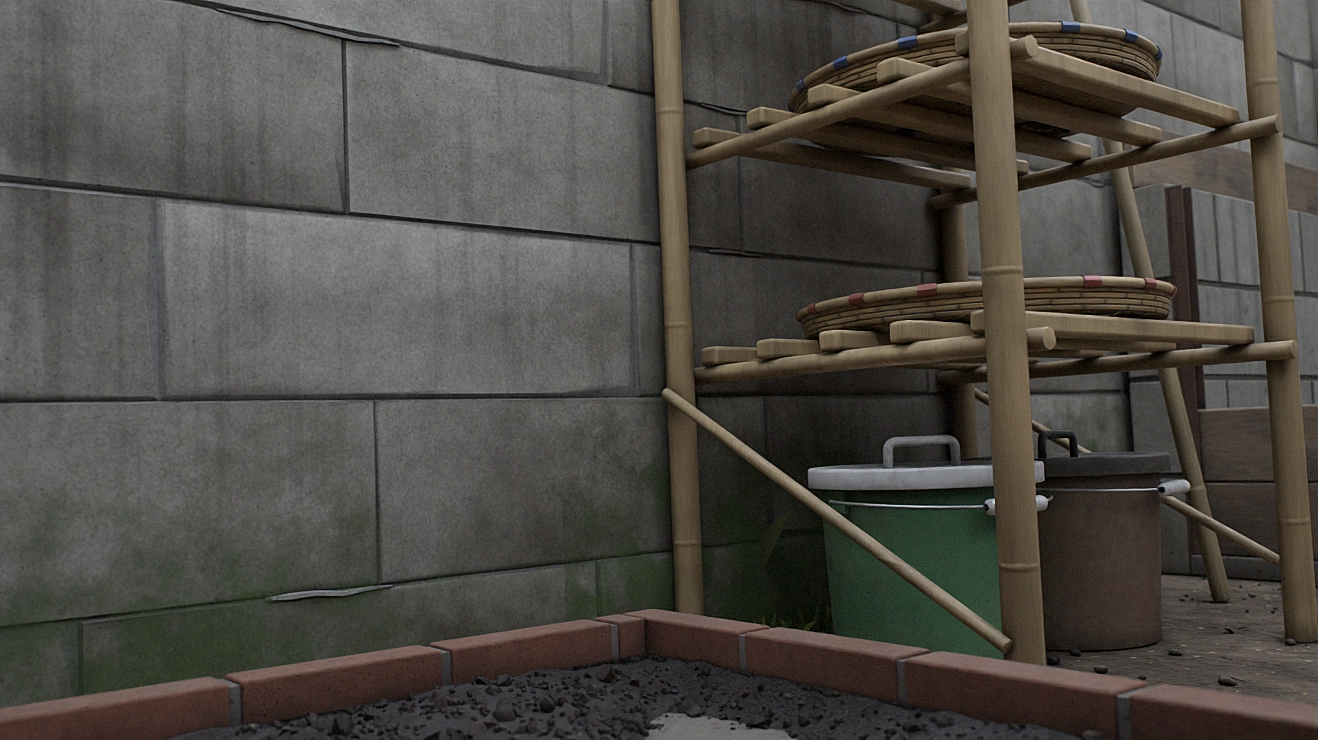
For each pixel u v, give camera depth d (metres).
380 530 1.307
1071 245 2.222
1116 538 1.491
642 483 1.540
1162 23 2.505
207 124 1.217
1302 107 2.924
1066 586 1.495
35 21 1.121
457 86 1.408
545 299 1.465
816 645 1.123
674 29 1.576
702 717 1.166
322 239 1.287
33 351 1.101
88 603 1.114
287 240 1.262
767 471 1.379
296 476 1.250
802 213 1.768
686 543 1.531
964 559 1.305
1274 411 1.524
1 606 1.069
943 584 1.304
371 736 0.991
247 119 1.243
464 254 1.397
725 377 1.521
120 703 0.983
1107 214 2.311
